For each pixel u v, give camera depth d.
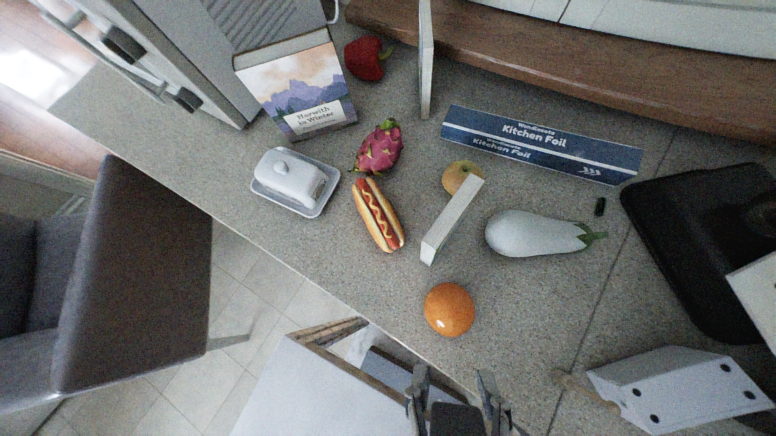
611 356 0.400
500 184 0.498
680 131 0.483
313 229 0.522
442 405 0.126
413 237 0.490
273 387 0.445
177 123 0.649
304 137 0.576
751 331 0.357
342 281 0.484
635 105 0.444
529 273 0.446
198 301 1.088
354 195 0.493
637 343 0.401
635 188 0.447
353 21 0.596
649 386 0.333
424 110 0.536
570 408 0.389
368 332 1.163
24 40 2.286
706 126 0.425
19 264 1.064
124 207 0.891
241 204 0.560
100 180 0.866
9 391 0.706
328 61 0.426
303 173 0.489
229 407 1.293
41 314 1.020
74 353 0.719
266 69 0.414
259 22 0.524
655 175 0.468
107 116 0.681
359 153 0.490
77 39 0.452
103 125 0.674
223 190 0.576
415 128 0.558
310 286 1.410
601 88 0.447
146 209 0.958
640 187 0.438
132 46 0.423
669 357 0.365
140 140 0.647
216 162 0.601
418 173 0.527
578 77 0.458
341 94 0.493
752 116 0.403
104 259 0.810
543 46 0.486
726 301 0.369
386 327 0.451
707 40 0.429
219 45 0.481
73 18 0.442
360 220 0.514
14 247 1.077
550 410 0.391
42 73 2.160
